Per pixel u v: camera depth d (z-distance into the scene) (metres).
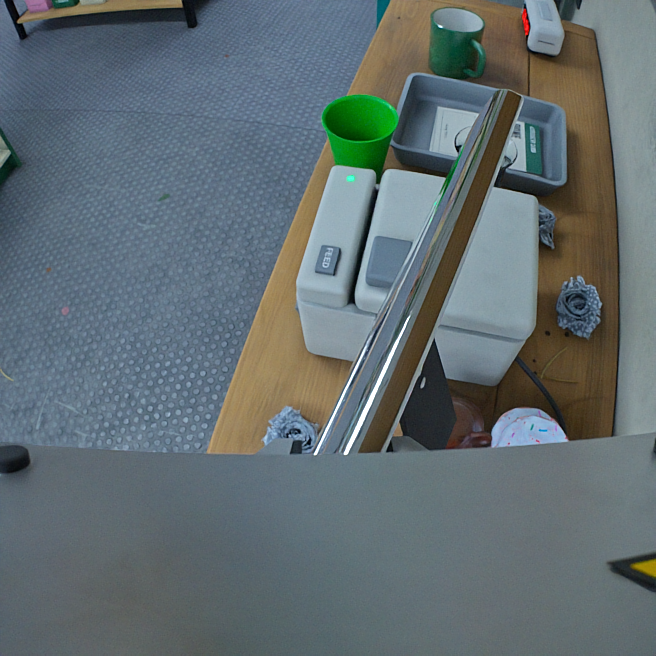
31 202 1.851
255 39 2.258
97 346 1.569
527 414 0.486
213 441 0.524
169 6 2.223
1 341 1.582
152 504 0.051
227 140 1.939
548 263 0.610
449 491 0.054
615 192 0.672
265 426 0.531
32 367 1.539
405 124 0.702
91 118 2.055
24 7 2.744
